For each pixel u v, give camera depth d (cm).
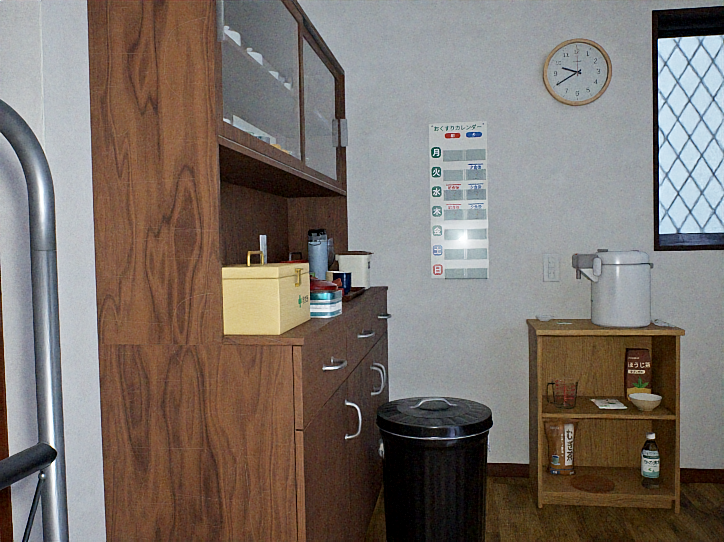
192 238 128.4
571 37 261.9
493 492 256.1
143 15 128.2
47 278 45.4
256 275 130.7
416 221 275.2
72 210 124.6
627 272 233.3
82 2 128.5
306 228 276.6
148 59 128.4
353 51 276.6
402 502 195.7
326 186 232.1
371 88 276.0
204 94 126.8
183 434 130.4
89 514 128.5
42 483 45.5
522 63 265.4
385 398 263.0
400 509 196.4
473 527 195.4
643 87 258.2
